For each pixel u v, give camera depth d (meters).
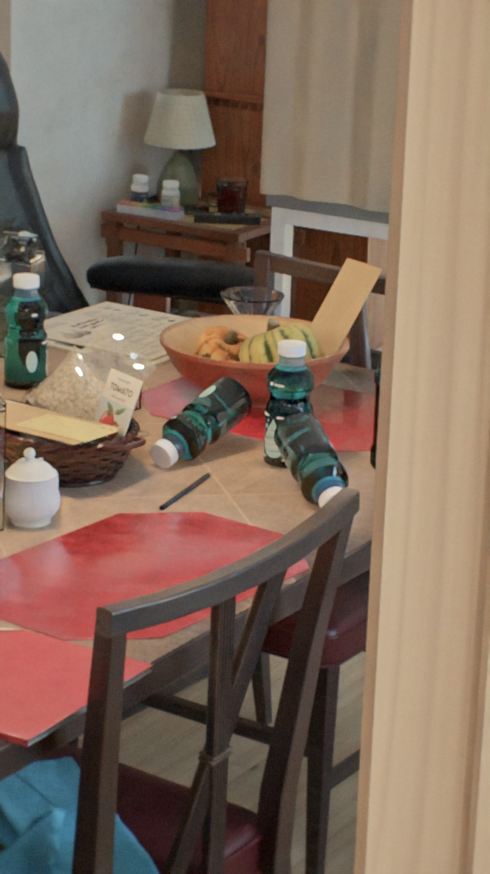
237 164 6.210
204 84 6.207
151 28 6.153
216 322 3.693
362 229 5.223
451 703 0.233
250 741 4.131
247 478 3.211
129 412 3.156
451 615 0.230
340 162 5.182
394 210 0.225
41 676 2.501
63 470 3.117
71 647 2.583
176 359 3.501
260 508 3.089
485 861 0.228
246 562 2.508
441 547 0.229
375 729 0.239
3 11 5.635
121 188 6.174
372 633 0.238
